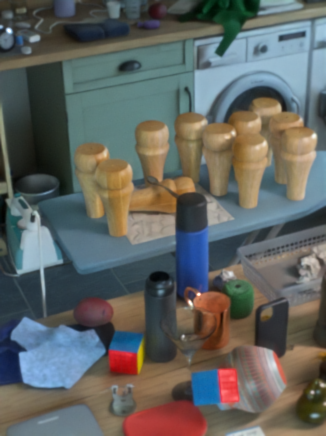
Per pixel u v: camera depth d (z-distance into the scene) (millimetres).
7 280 3686
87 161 2220
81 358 1808
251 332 1908
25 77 4145
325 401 1647
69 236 2253
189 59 3735
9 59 3400
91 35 3530
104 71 3607
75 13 3909
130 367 1789
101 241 2226
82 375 1801
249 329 1918
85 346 1840
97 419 1686
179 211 1898
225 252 3823
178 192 2286
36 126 4188
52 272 3728
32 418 1668
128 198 2182
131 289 3597
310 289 2009
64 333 1871
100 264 2140
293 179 2341
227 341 1867
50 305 3518
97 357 1830
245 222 2286
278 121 2363
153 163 2381
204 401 1589
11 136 4259
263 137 2277
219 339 1845
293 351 1846
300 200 2380
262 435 1633
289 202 2372
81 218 2332
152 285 1740
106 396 1742
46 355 1802
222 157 2329
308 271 2021
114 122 3740
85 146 2264
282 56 3959
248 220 2295
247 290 1926
